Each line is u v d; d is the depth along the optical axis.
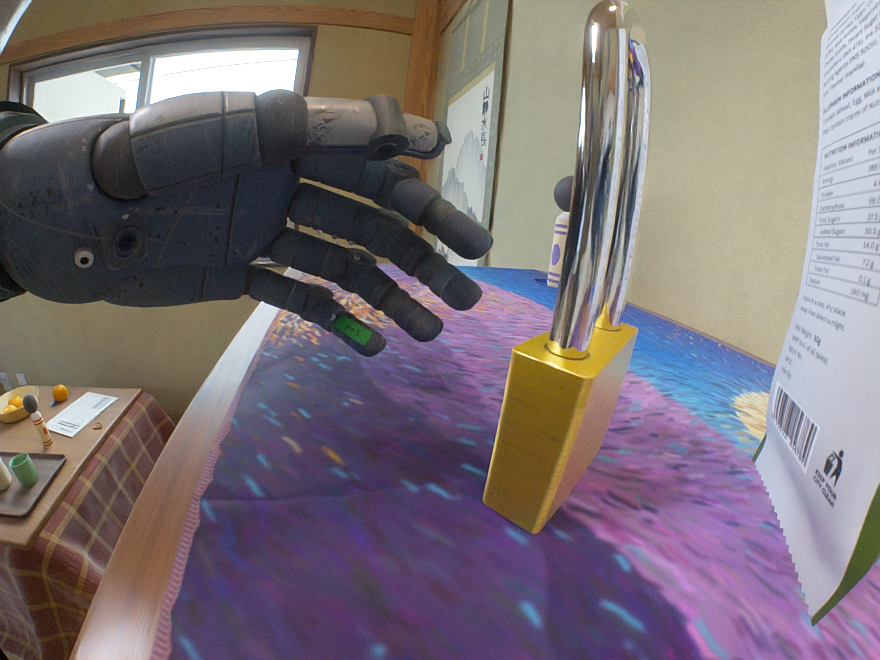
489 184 0.737
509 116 0.643
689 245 0.299
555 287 0.405
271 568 0.054
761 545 0.057
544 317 0.269
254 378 0.131
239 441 0.092
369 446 0.101
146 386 1.198
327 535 0.067
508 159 0.664
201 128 0.058
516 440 0.071
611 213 0.056
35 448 0.495
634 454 0.104
